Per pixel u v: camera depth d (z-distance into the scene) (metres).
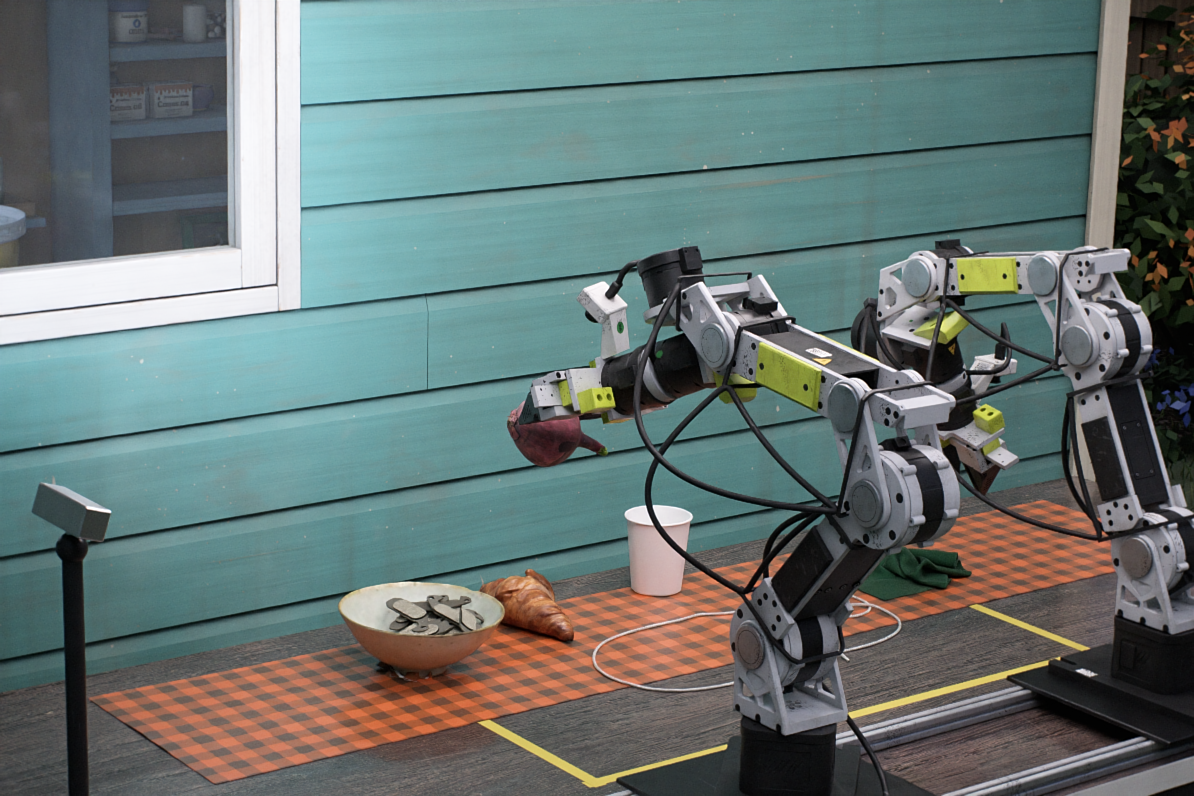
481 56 3.097
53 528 2.886
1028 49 3.653
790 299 3.480
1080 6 3.698
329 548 3.116
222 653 2.810
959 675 2.801
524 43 3.131
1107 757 2.527
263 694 2.689
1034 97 3.680
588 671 2.782
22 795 2.417
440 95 3.082
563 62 3.172
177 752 2.528
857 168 3.505
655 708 2.682
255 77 2.919
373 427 3.117
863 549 2.244
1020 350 2.732
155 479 2.951
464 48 3.080
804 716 2.358
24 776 2.462
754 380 2.320
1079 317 2.675
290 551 3.083
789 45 3.384
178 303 2.921
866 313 2.895
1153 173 6.774
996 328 3.734
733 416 3.463
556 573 3.337
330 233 3.022
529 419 2.497
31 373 2.829
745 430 3.489
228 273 2.951
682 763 2.468
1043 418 3.836
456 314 3.155
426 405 3.158
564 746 2.573
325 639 2.863
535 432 2.533
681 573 3.040
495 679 2.748
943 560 3.145
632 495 3.386
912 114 3.544
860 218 3.526
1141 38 7.952
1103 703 2.653
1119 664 2.691
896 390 2.203
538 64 3.150
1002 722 2.667
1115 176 3.802
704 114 3.323
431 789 2.458
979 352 3.723
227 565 3.034
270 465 3.040
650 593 3.032
